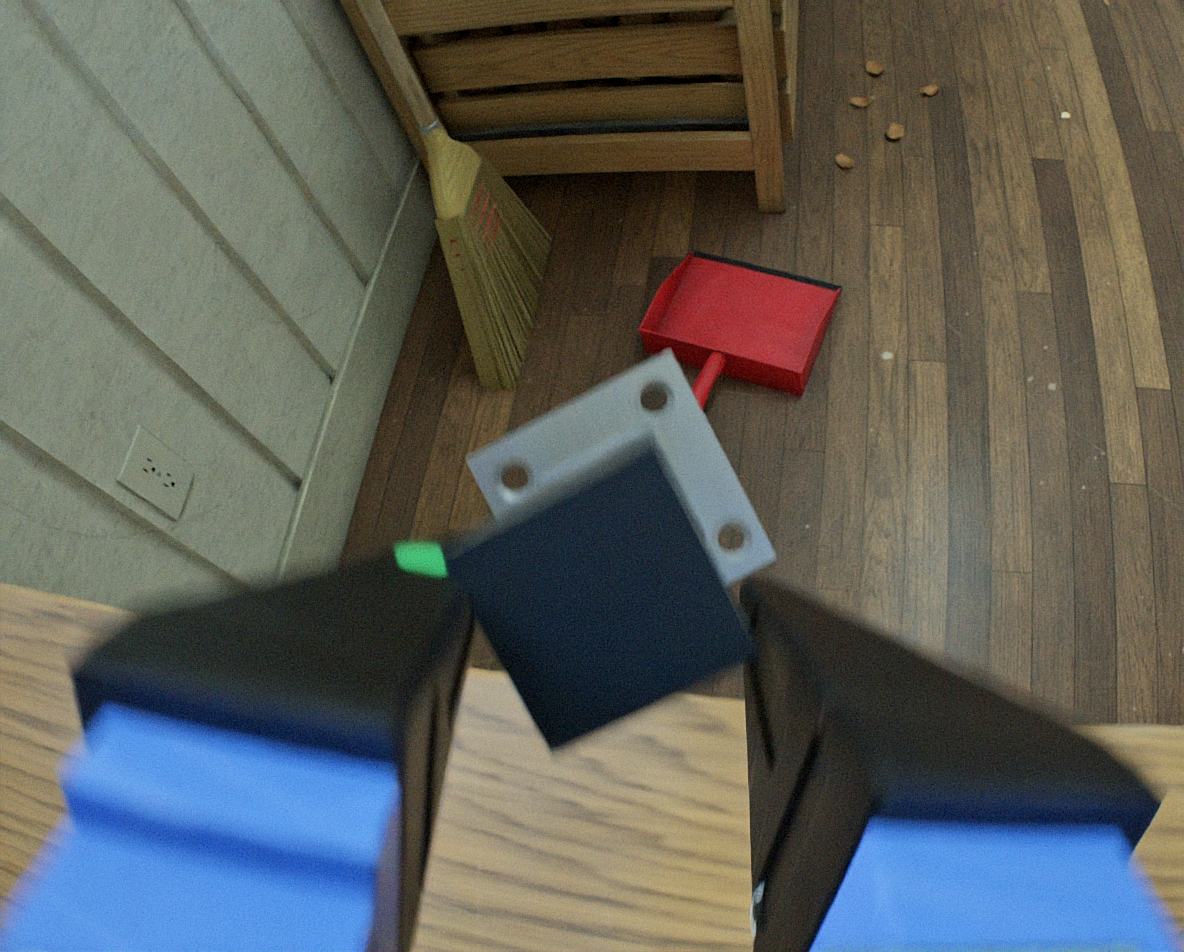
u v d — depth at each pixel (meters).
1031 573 1.090
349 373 1.316
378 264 1.377
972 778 0.061
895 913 0.053
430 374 1.435
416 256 1.494
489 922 0.218
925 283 1.309
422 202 1.496
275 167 1.100
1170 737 0.198
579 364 1.379
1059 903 0.054
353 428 1.339
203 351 1.003
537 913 0.217
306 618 0.074
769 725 0.095
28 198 0.716
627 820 0.223
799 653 0.088
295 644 0.067
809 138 1.484
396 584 0.089
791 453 1.240
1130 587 1.048
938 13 1.569
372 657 0.068
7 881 0.250
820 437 1.240
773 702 0.095
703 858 0.214
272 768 0.057
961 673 0.085
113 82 0.797
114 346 0.856
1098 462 1.128
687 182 1.495
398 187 1.435
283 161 1.134
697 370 1.329
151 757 0.056
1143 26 1.457
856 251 1.361
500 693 0.245
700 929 0.207
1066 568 1.080
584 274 1.454
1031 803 0.059
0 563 0.722
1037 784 0.060
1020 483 1.144
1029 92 1.435
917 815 0.060
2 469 0.721
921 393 1.234
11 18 0.654
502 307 1.311
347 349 1.315
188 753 0.057
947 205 1.363
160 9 0.842
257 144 1.055
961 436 1.193
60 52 0.734
